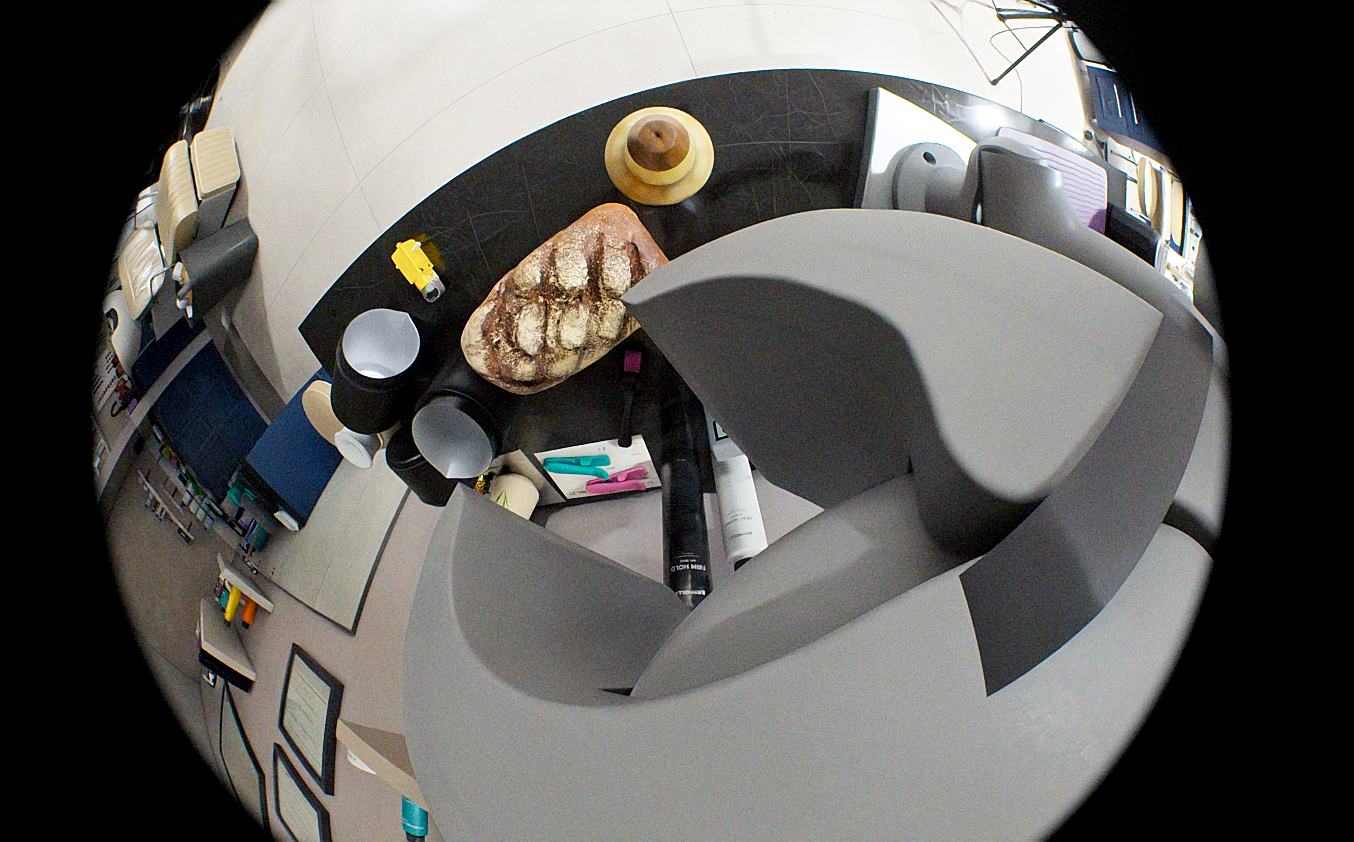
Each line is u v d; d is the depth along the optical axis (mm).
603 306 190
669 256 257
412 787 102
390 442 314
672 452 411
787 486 91
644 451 415
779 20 420
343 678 308
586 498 485
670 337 58
